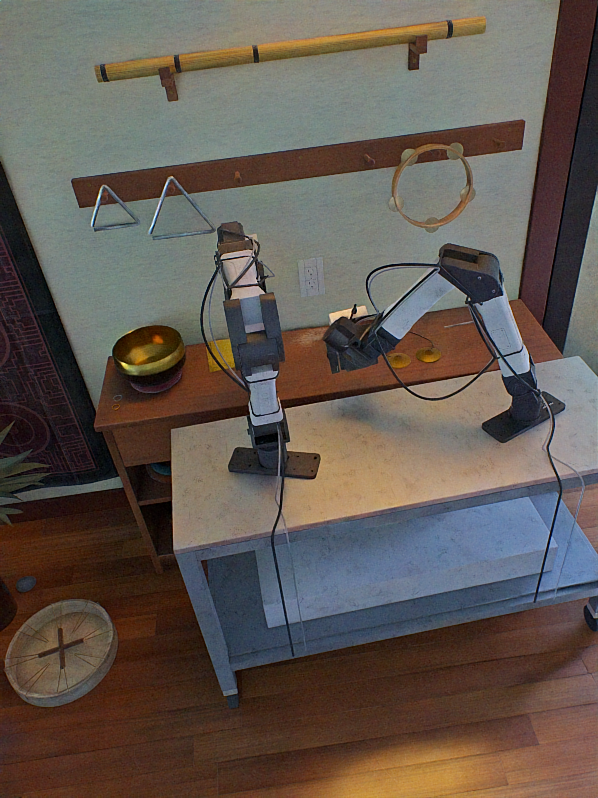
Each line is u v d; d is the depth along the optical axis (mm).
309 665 1777
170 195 1610
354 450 1451
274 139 1571
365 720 1650
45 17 1365
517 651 1754
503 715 1629
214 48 1435
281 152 1580
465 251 1285
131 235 1683
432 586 1637
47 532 2237
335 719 1659
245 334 1116
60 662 1804
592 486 2171
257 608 1678
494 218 1766
